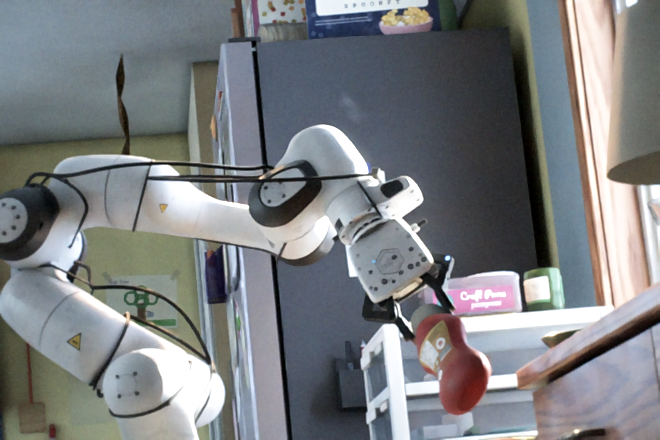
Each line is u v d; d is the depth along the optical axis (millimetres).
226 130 3948
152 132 7085
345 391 3707
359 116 3908
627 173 2284
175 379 2455
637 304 1665
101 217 2618
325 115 3901
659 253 3394
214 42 5999
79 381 6897
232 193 3871
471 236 3872
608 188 3452
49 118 6736
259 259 3819
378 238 2482
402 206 2526
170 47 6007
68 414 6866
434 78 3943
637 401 1744
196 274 6895
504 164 3914
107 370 2461
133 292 6991
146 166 2607
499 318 3009
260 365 3769
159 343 2587
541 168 3922
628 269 3420
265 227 2535
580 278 3650
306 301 3808
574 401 2001
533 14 3889
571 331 2123
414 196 2520
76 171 2625
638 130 2124
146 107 6715
